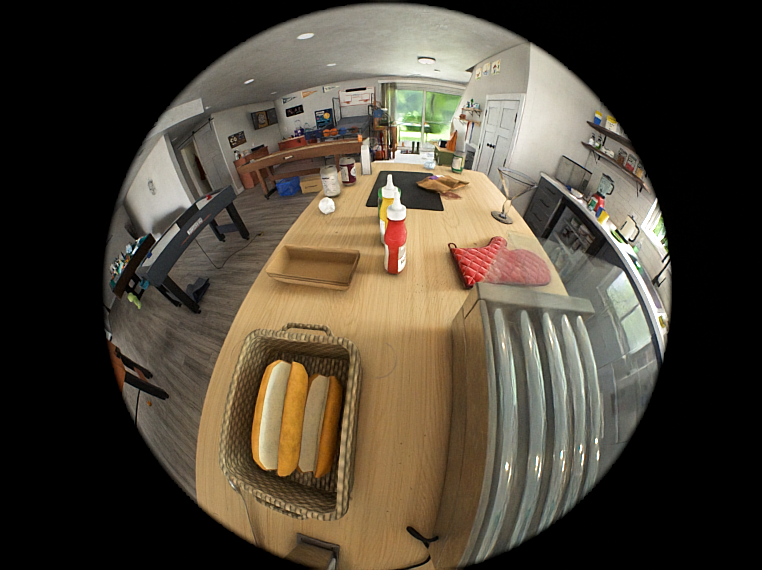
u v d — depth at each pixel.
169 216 2.234
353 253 0.382
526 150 1.185
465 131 2.459
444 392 0.252
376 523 0.126
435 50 1.078
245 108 2.407
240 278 1.630
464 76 2.081
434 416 0.231
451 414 0.231
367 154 0.717
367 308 0.348
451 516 0.098
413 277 0.393
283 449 0.134
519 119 0.972
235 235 2.175
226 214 2.740
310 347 0.251
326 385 0.245
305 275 0.381
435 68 1.914
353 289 0.376
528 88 0.661
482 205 0.613
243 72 0.753
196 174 3.088
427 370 0.275
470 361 0.199
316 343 0.229
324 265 0.398
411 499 0.153
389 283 0.384
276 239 2.005
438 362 0.282
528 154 1.209
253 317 0.334
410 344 0.303
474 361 0.188
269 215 2.426
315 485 0.159
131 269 1.060
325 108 3.678
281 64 1.024
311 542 0.084
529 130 1.009
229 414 0.158
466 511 0.083
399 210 0.295
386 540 0.103
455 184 0.685
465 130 2.450
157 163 1.091
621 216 0.683
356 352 0.220
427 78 2.816
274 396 0.180
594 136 0.646
